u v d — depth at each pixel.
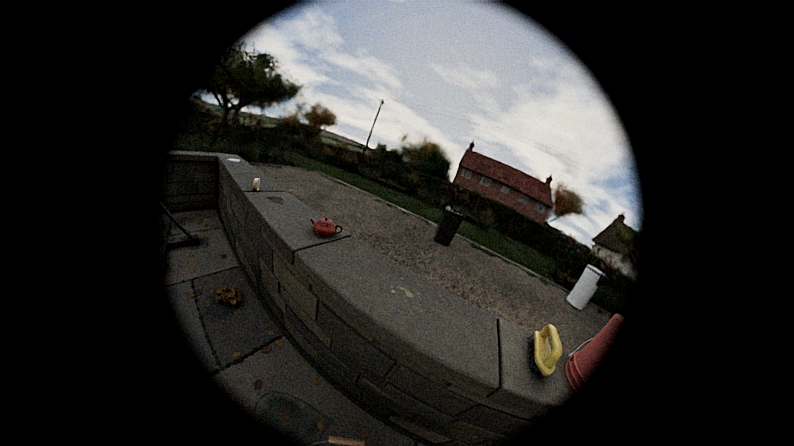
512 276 2.118
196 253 0.668
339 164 7.997
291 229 0.497
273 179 2.497
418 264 1.585
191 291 0.470
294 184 2.654
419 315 0.358
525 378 0.223
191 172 0.849
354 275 0.417
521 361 0.270
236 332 0.479
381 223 2.338
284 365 0.478
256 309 0.642
